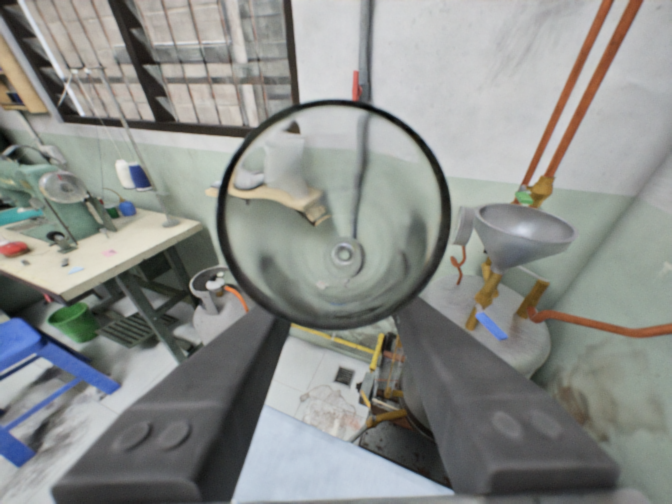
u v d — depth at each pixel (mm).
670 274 444
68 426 1063
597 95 491
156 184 1147
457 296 544
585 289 647
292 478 310
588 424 547
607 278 583
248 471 315
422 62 560
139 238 1000
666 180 490
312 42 615
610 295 564
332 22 579
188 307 1664
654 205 504
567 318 413
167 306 1119
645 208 523
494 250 339
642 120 487
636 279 508
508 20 479
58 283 759
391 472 317
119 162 984
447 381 52
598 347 566
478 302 420
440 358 58
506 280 779
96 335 1446
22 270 810
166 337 1144
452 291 558
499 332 365
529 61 499
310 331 1317
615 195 566
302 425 361
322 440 345
